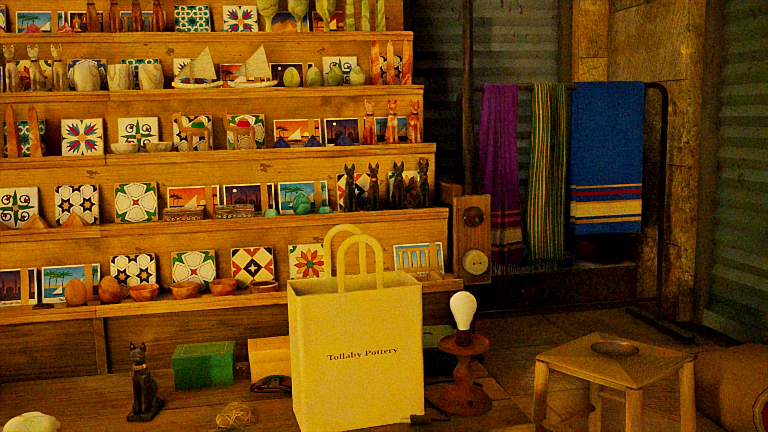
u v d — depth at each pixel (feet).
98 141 6.918
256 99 7.237
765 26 8.033
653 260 9.877
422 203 6.863
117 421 4.924
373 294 4.603
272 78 7.620
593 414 5.986
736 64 8.618
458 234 6.464
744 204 8.567
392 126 7.172
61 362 6.000
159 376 5.765
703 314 9.289
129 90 6.991
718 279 9.143
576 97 8.693
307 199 6.711
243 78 7.563
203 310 6.168
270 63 7.636
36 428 4.624
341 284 4.533
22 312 5.787
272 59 7.654
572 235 11.278
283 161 6.926
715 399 6.182
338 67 7.465
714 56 8.801
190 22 7.793
